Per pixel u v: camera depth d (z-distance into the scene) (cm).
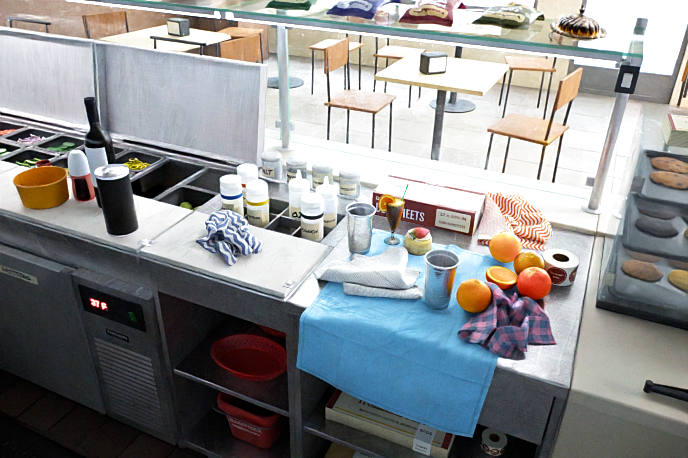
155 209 173.4
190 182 216.7
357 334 130.9
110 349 182.7
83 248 162.9
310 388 162.4
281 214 175.6
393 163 206.6
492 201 171.2
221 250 148.0
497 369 121.1
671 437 112.3
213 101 205.8
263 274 145.1
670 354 124.8
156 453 207.4
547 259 146.4
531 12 146.3
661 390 113.5
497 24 141.2
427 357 126.4
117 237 158.7
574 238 166.5
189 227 164.6
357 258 150.8
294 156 191.1
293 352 150.2
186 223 166.5
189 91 208.7
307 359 138.7
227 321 198.4
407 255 153.5
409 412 132.5
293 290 142.3
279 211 186.3
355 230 151.7
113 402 197.4
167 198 189.3
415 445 156.0
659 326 132.9
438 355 125.3
